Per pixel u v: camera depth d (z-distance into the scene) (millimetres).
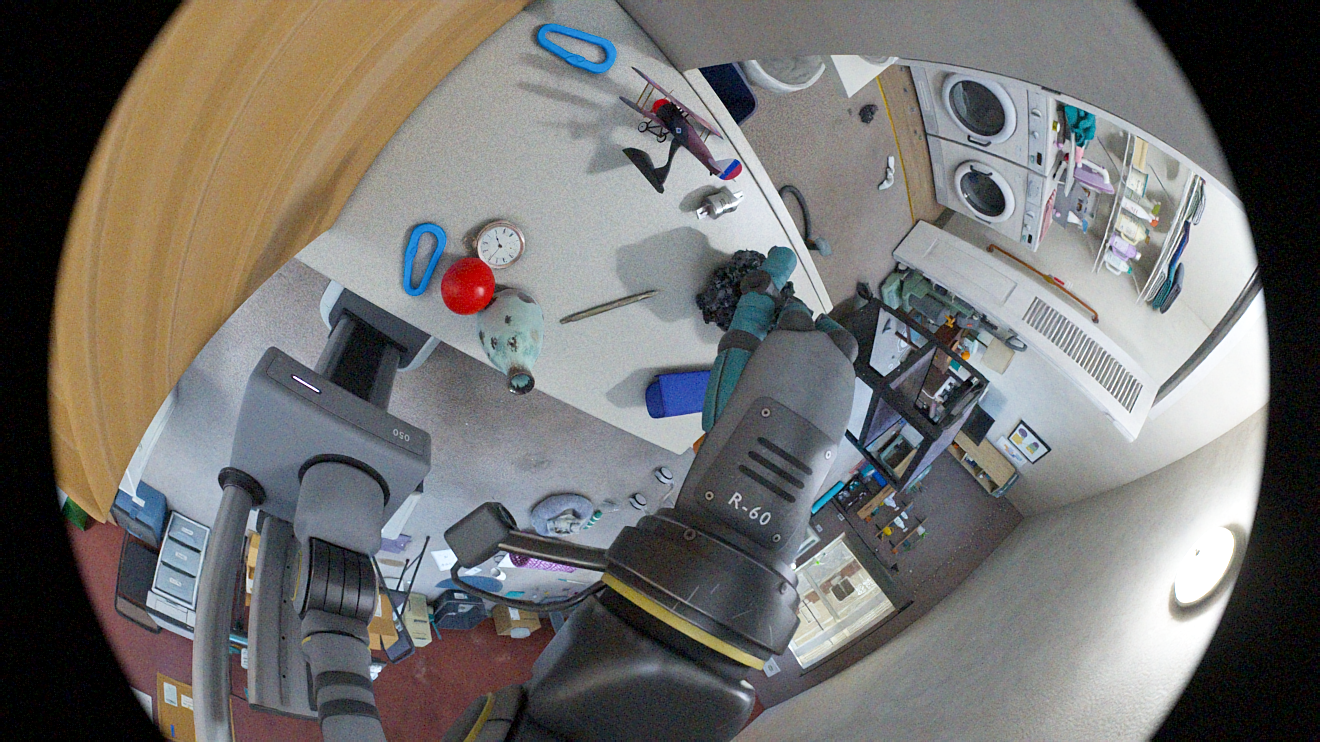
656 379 551
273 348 286
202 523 931
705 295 440
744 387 116
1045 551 1716
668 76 286
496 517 120
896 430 4656
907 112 1376
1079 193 950
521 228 334
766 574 82
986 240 1763
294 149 82
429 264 306
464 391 1432
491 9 142
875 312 2048
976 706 856
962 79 926
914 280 2094
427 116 223
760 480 102
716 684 65
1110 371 891
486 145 267
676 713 61
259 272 121
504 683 2337
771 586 81
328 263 253
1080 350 1143
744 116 833
